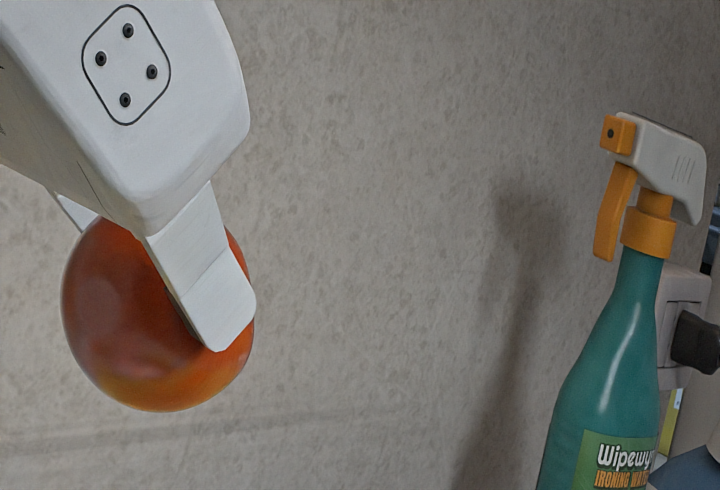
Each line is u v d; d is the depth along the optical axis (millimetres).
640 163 734
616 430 775
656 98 993
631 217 767
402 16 734
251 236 693
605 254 750
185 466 706
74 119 262
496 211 866
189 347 357
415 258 811
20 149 354
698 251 1132
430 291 834
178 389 364
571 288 974
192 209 323
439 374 870
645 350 779
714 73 1059
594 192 960
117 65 263
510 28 818
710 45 1039
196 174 277
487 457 950
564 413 783
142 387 366
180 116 270
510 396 950
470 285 867
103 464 659
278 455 764
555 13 852
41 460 627
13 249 578
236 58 274
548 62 862
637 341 774
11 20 255
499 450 961
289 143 694
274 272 715
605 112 939
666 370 1053
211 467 723
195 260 332
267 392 740
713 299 1176
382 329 806
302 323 746
